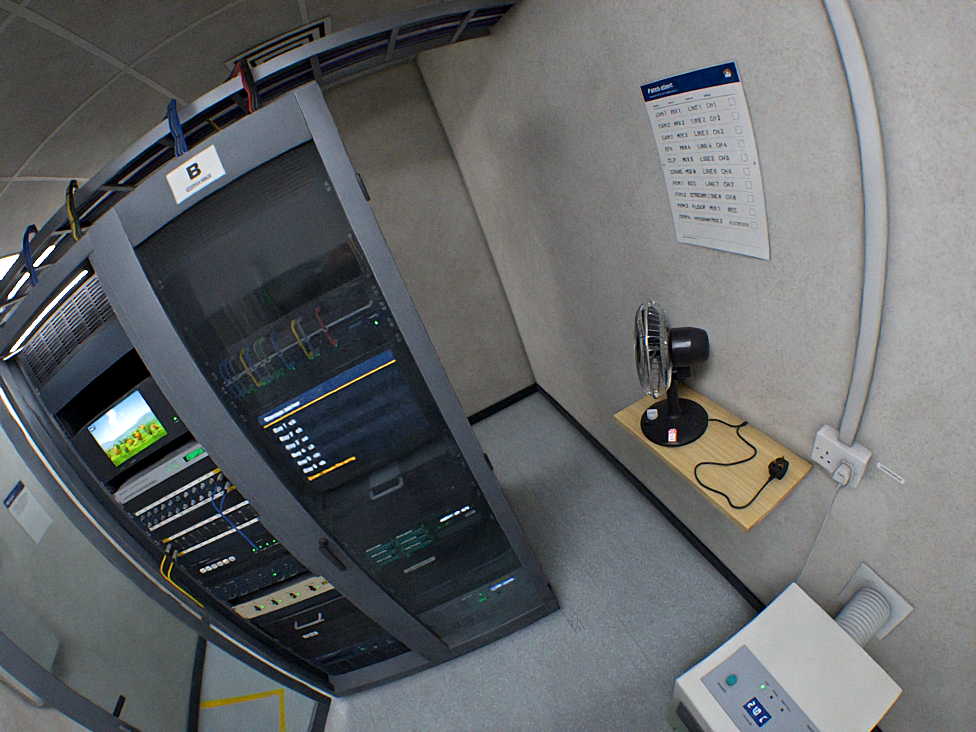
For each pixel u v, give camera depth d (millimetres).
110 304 671
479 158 1924
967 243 226
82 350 671
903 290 383
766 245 654
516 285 2428
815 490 748
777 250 635
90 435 746
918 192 283
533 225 1750
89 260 579
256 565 1074
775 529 957
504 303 2774
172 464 867
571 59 878
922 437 404
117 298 612
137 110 870
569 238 1495
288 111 591
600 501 2016
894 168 307
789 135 470
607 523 1878
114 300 611
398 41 961
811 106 393
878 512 541
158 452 960
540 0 802
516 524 1179
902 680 385
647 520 1794
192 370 713
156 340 661
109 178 691
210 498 941
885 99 255
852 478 580
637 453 1819
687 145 715
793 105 425
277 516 910
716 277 853
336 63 934
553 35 869
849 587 645
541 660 1379
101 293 651
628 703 1084
